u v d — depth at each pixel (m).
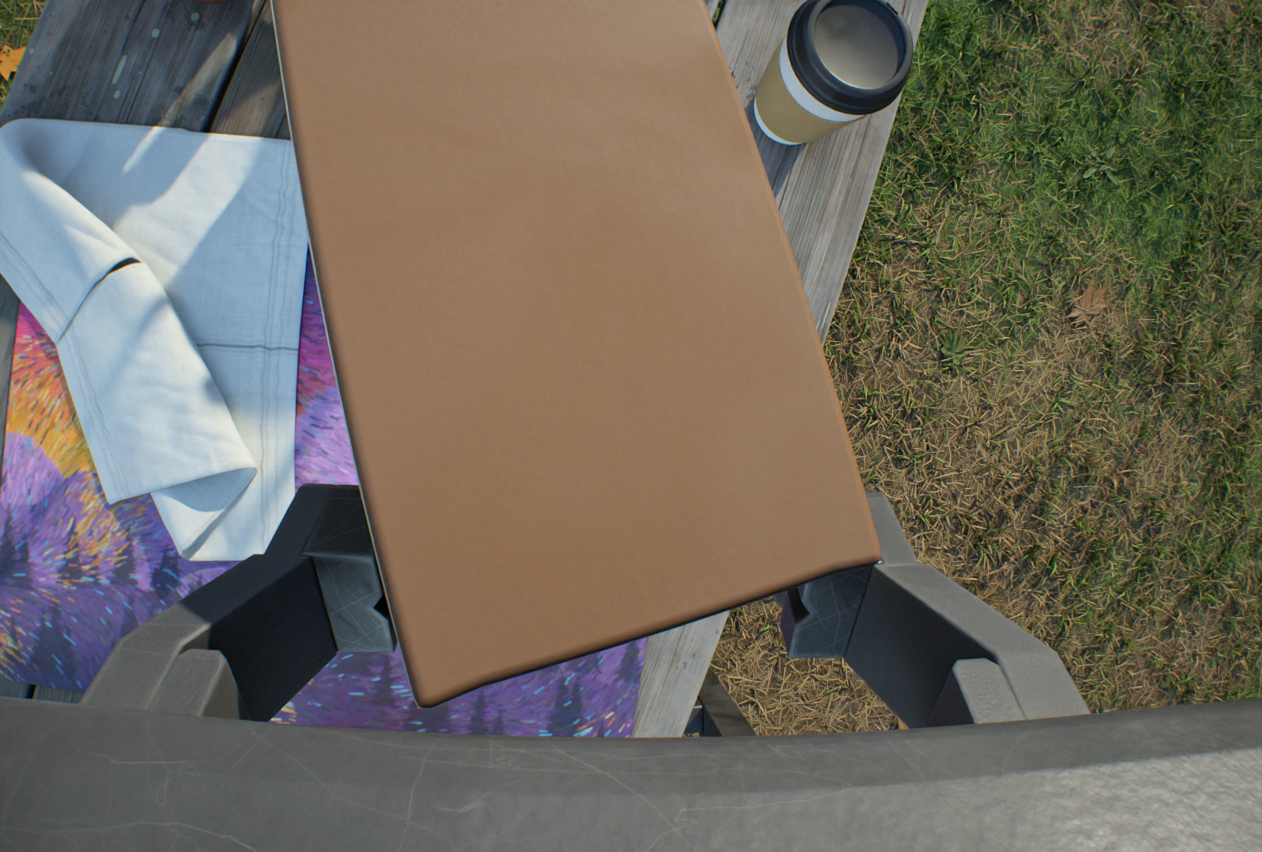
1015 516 1.063
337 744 0.059
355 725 0.424
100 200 0.394
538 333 0.072
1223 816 0.052
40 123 0.386
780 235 0.080
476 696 0.433
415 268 0.070
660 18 0.081
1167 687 1.149
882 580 0.092
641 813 0.055
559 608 0.068
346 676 0.423
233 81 0.406
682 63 0.081
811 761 0.059
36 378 0.393
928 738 0.061
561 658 0.067
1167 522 1.117
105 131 0.394
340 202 0.070
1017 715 0.071
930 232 1.052
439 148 0.073
